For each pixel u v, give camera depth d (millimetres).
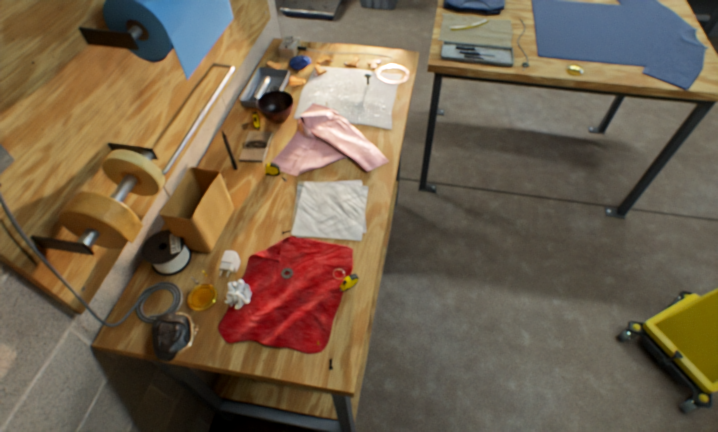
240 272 1054
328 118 1403
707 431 1663
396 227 2252
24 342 788
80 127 806
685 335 1655
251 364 915
